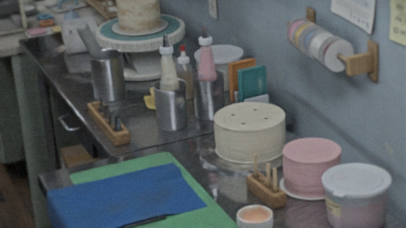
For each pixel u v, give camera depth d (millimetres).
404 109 2492
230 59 3245
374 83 2605
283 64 3116
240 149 2738
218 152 2813
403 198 2589
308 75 2964
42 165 4227
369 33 2548
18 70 4038
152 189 2661
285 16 3031
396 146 2567
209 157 2800
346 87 2755
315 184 2548
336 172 2454
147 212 2545
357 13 2602
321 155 2566
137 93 3320
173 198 2606
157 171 2759
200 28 3758
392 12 2445
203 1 3669
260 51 3266
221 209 2536
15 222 4450
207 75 3032
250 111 2839
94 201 2619
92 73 3258
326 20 2785
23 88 4073
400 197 2603
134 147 2925
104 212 2560
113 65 3223
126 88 3369
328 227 2426
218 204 2568
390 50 2496
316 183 2547
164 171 2752
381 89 2578
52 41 3883
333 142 2630
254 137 2719
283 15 3042
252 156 2741
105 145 2951
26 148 4171
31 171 4216
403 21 2408
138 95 3303
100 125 3051
